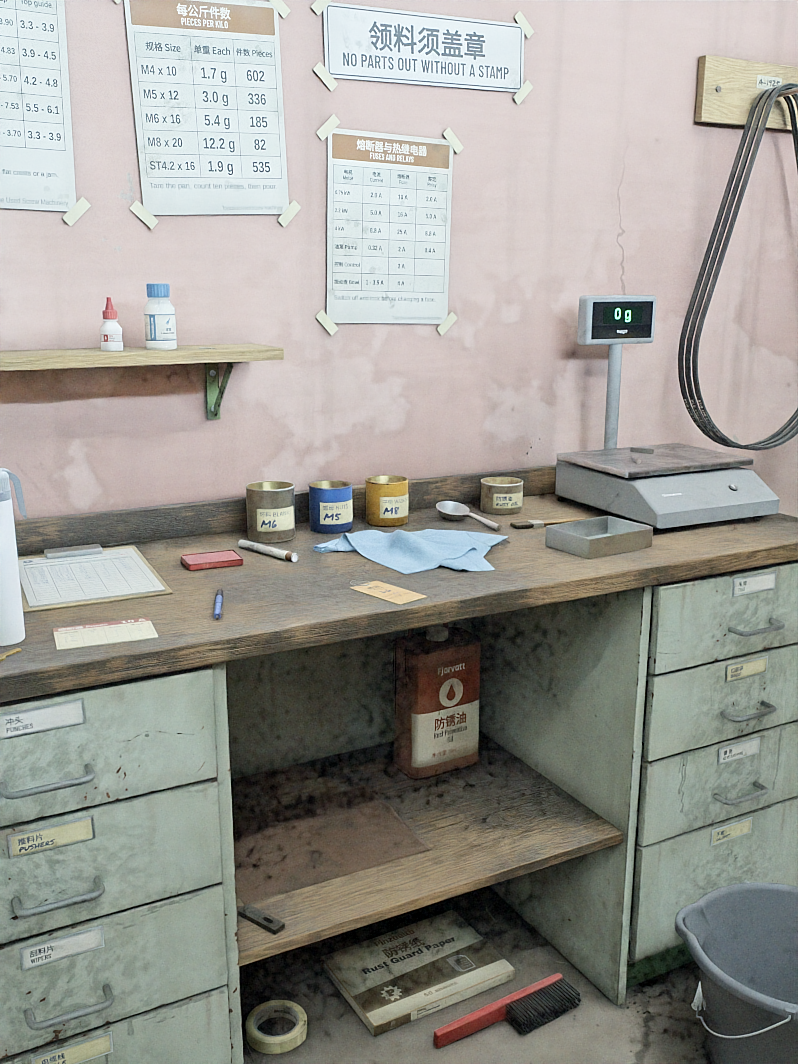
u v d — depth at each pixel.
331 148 1.804
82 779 1.225
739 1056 1.637
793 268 2.407
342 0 1.759
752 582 1.761
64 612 1.408
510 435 2.129
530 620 1.971
